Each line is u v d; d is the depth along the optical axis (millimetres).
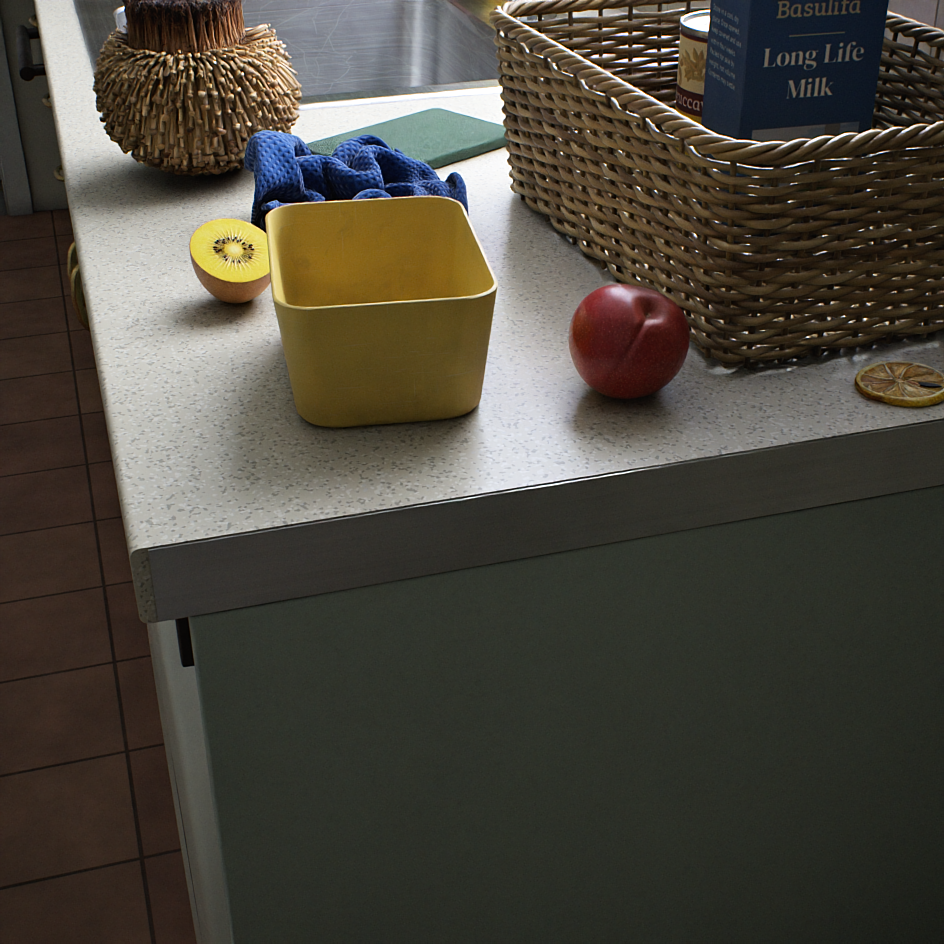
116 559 2255
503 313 830
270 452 688
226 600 640
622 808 784
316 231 797
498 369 766
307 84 1656
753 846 833
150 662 2024
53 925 1607
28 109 3538
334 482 663
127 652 2045
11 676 1999
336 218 795
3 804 1777
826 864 861
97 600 2158
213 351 788
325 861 738
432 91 1235
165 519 636
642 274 823
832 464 706
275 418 719
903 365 759
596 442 695
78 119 1183
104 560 2253
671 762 778
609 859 802
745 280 727
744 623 743
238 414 723
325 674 678
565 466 674
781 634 755
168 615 635
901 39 1044
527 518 667
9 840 1723
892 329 775
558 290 860
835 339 766
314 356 680
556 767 754
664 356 704
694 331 791
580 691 732
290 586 646
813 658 771
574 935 825
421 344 684
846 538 734
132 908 1628
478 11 1515
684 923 849
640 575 706
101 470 2501
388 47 1665
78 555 2266
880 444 708
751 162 685
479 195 1011
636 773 774
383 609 670
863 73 867
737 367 766
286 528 631
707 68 900
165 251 920
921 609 777
